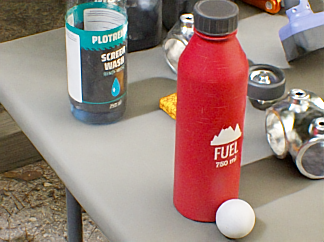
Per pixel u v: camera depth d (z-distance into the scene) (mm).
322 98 1218
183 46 1309
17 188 2235
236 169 976
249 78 1170
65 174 1091
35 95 1211
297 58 1281
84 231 2107
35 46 1321
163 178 1066
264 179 1068
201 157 947
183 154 960
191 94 911
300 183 1062
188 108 923
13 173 2279
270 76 1190
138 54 1307
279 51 1322
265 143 1129
